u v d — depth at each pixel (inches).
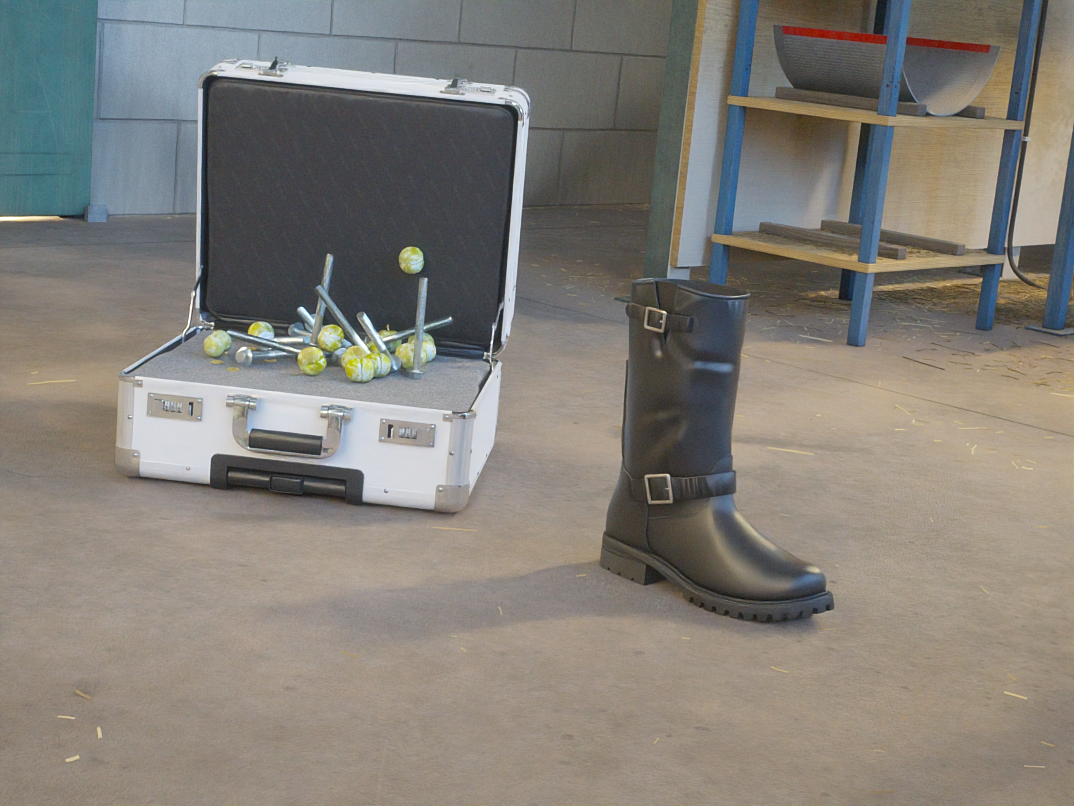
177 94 190.60
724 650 77.18
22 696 65.50
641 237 212.58
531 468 103.88
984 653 79.94
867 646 79.39
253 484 93.12
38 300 139.51
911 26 180.33
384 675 70.76
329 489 92.75
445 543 88.32
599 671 73.37
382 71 209.98
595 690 71.30
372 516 91.61
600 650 75.76
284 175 103.76
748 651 77.34
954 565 92.81
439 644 74.67
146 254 166.13
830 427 121.87
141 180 189.71
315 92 101.98
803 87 162.75
